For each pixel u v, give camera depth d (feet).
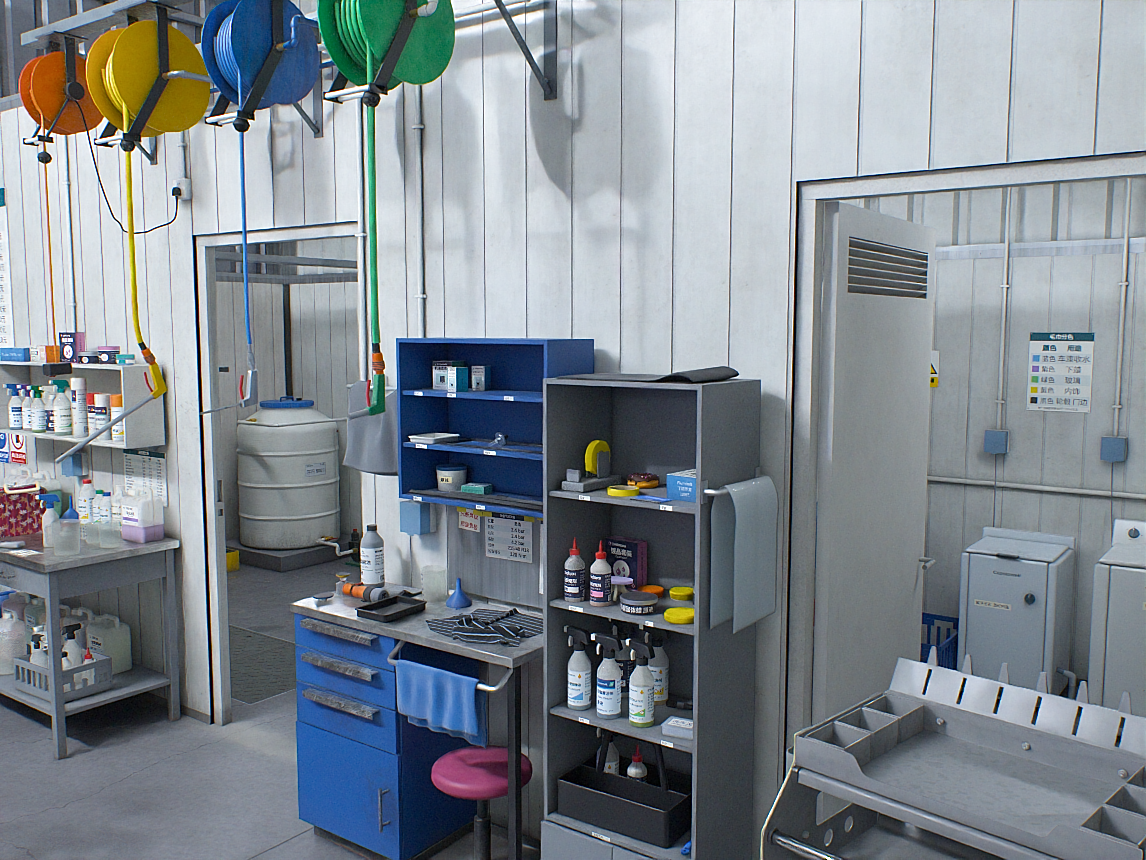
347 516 27.942
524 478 11.258
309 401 26.712
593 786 10.256
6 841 12.077
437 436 11.598
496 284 11.510
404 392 11.223
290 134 13.375
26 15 23.138
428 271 12.115
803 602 9.681
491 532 11.727
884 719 7.110
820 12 9.037
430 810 11.423
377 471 11.840
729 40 9.576
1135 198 16.392
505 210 11.343
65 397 17.164
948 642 16.611
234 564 25.395
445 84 11.711
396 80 10.390
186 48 12.385
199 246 14.868
